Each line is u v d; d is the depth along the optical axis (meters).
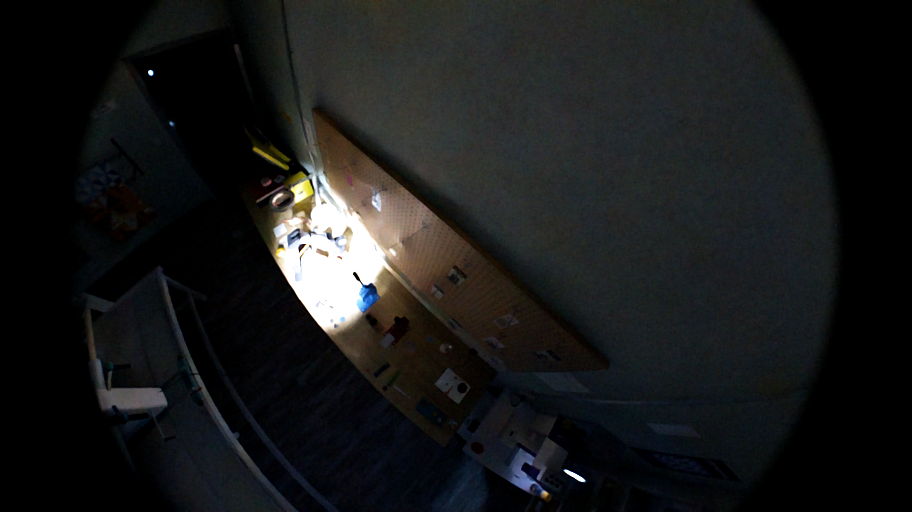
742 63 0.100
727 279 0.237
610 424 0.842
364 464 1.364
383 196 0.874
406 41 0.393
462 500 1.359
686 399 0.418
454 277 0.710
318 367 1.711
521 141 0.400
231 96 2.329
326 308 1.276
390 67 0.471
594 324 0.551
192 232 1.805
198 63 2.835
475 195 0.578
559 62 0.263
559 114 0.320
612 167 0.312
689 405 0.393
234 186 2.338
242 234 2.073
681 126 0.200
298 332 1.810
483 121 0.425
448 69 0.389
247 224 2.157
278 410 1.369
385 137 0.673
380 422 1.621
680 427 0.486
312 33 0.547
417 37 0.372
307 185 1.601
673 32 0.137
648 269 0.357
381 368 1.217
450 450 1.629
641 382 0.531
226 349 1.437
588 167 0.342
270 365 1.549
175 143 1.265
